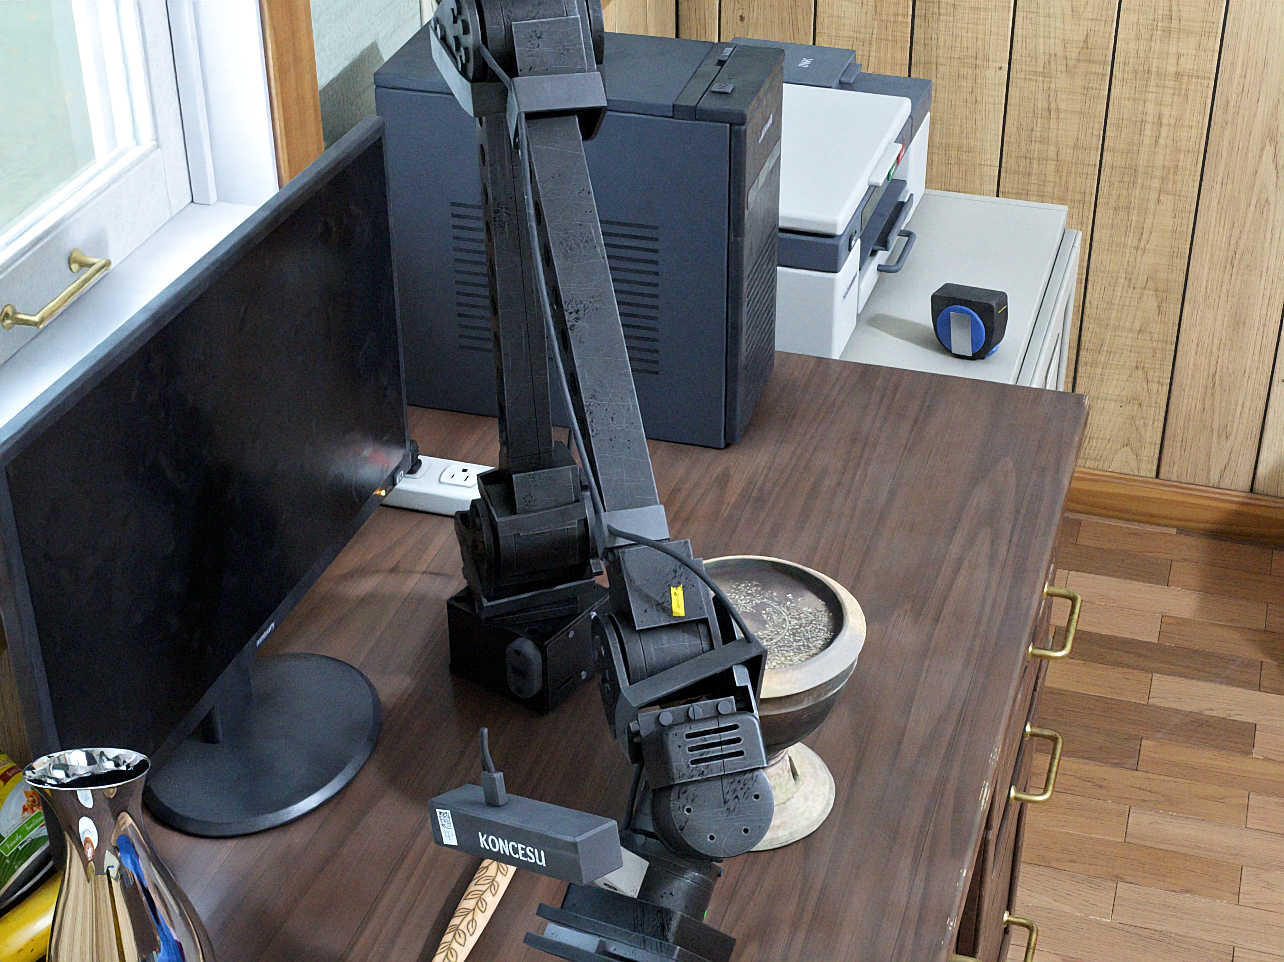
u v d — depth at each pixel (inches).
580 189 49.14
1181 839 100.88
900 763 60.32
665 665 46.27
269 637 59.14
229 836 57.65
